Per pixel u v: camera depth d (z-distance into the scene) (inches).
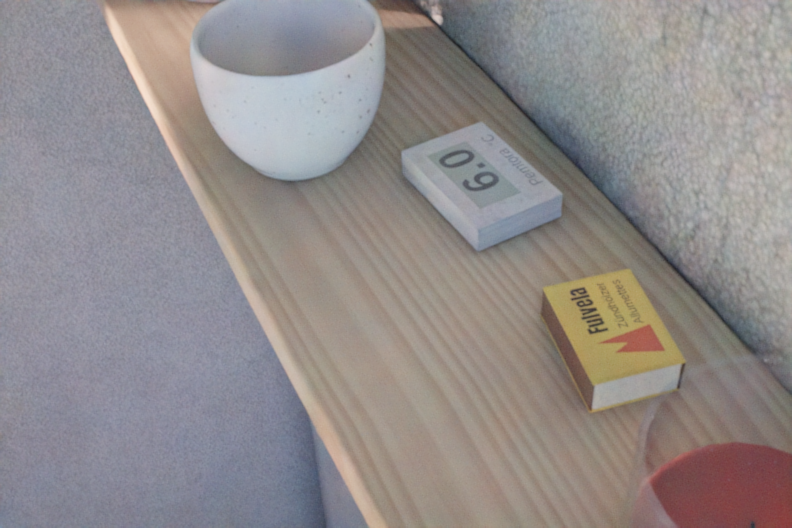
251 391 53.78
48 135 40.11
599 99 19.23
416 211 19.86
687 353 17.11
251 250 19.25
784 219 15.36
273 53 21.45
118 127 41.28
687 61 16.33
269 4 20.82
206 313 49.28
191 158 21.30
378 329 17.75
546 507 15.12
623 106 18.55
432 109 22.18
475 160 19.90
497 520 15.00
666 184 18.09
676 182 17.78
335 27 21.02
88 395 49.23
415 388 16.81
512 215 18.80
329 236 19.44
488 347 17.37
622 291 17.23
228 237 19.55
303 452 58.52
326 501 60.42
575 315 16.89
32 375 47.03
